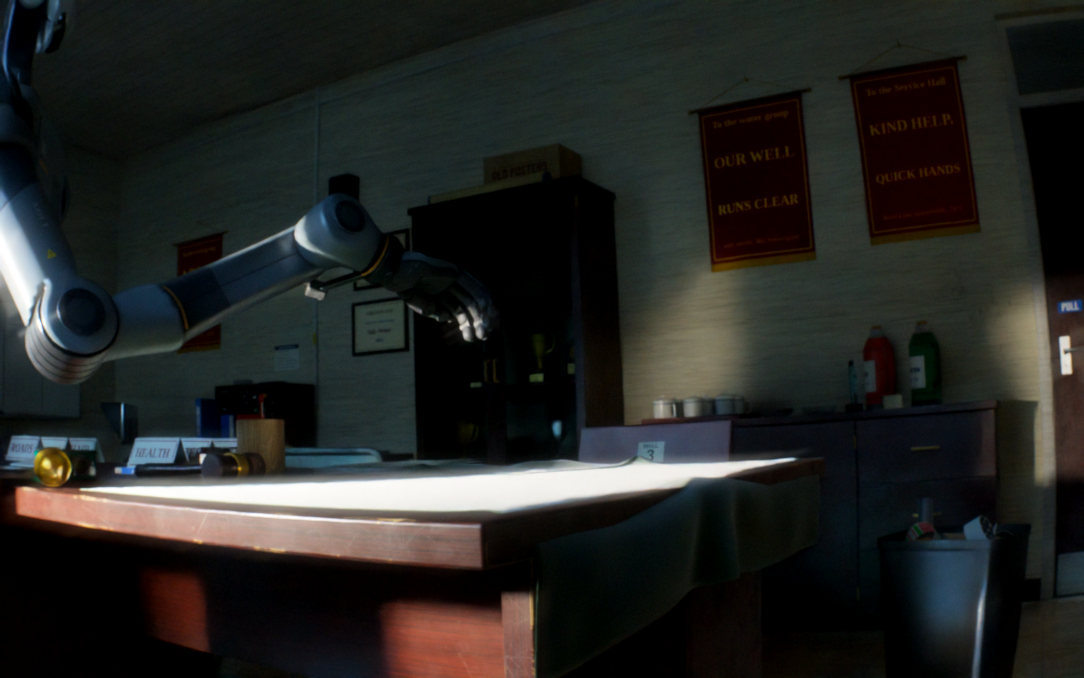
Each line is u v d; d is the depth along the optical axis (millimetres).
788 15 4000
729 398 3645
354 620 1392
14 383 5605
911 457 3119
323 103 5473
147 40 4636
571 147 4539
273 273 1056
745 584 1365
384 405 5000
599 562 783
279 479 1484
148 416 6134
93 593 1792
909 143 3658
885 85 3728
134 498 914
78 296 849
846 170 3809
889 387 3461
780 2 4025
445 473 1616
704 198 4147
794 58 3972
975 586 1982
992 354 3412
